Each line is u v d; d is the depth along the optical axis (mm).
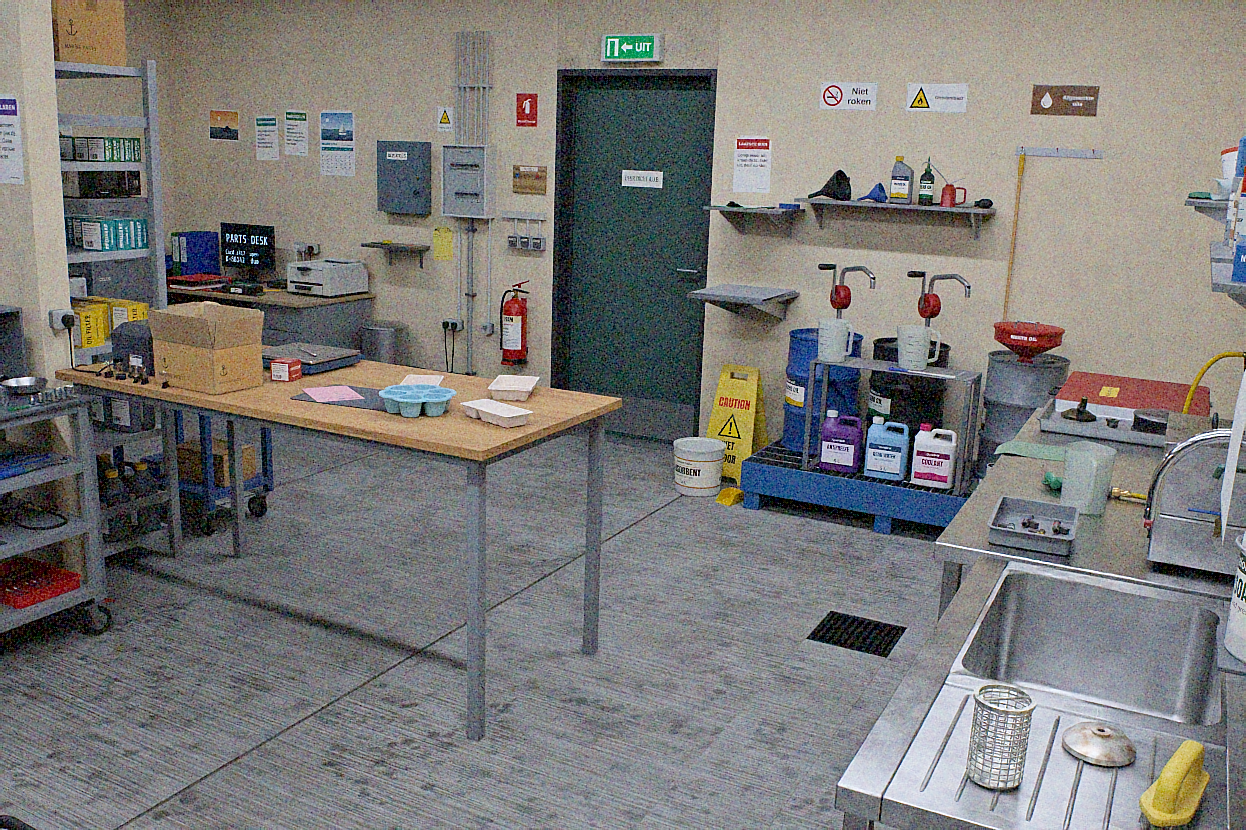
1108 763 1480
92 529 3677
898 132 5472
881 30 5413
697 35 5863
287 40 7176
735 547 4898
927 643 1849
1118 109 4985
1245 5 4665
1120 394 4005
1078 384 4164
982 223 5369
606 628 4012
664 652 3835
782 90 5706
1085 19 4975
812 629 4066
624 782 3024
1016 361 5154
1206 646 2035
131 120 4048
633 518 5239
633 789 2992
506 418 3160
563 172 6450
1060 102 5093
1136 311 5118
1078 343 5267
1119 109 4983
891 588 4485
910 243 5553
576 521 5166
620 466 6102
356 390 3585
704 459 5545
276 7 7167
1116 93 4976
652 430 6627
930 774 1452
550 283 6591
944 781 1440
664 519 5241
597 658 3770
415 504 5322
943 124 5363
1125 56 4928
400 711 3360
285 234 7506
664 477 5925
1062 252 5222
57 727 3168
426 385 3431
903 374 5279
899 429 5331
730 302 5945
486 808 2877
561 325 6681
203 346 3441
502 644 3849
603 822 2836
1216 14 4724
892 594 4423
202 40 7529
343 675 3574
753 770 3107
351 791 2927
